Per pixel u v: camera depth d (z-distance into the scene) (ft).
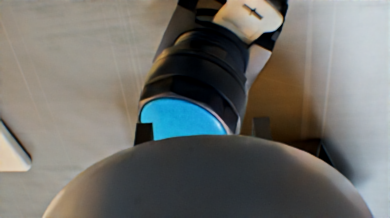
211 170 0.453
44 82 0.929
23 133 1.032
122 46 0.834
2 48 0.904
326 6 0.703
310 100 0.806
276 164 0.467
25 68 0.919
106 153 1.005
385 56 0.727
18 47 0.893
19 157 1.050
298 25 0.731
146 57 0.835
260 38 0.696
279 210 0.429
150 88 0.662
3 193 1.182
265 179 0.451
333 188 0.471
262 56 0.700
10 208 1.213
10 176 1.134
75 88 0.919
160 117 0.666
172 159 0.466
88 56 0.865
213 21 0.695
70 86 0.919
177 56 0.662
